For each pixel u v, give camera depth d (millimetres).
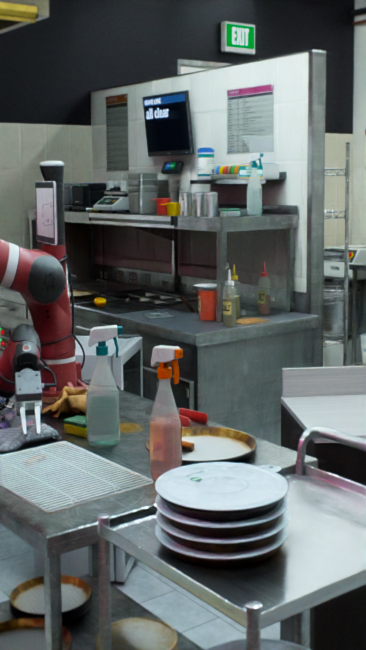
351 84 8172
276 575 1574
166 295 5625
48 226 2872
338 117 8099
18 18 3686
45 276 2680
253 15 7377
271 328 4434
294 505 1911
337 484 2020
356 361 7573
